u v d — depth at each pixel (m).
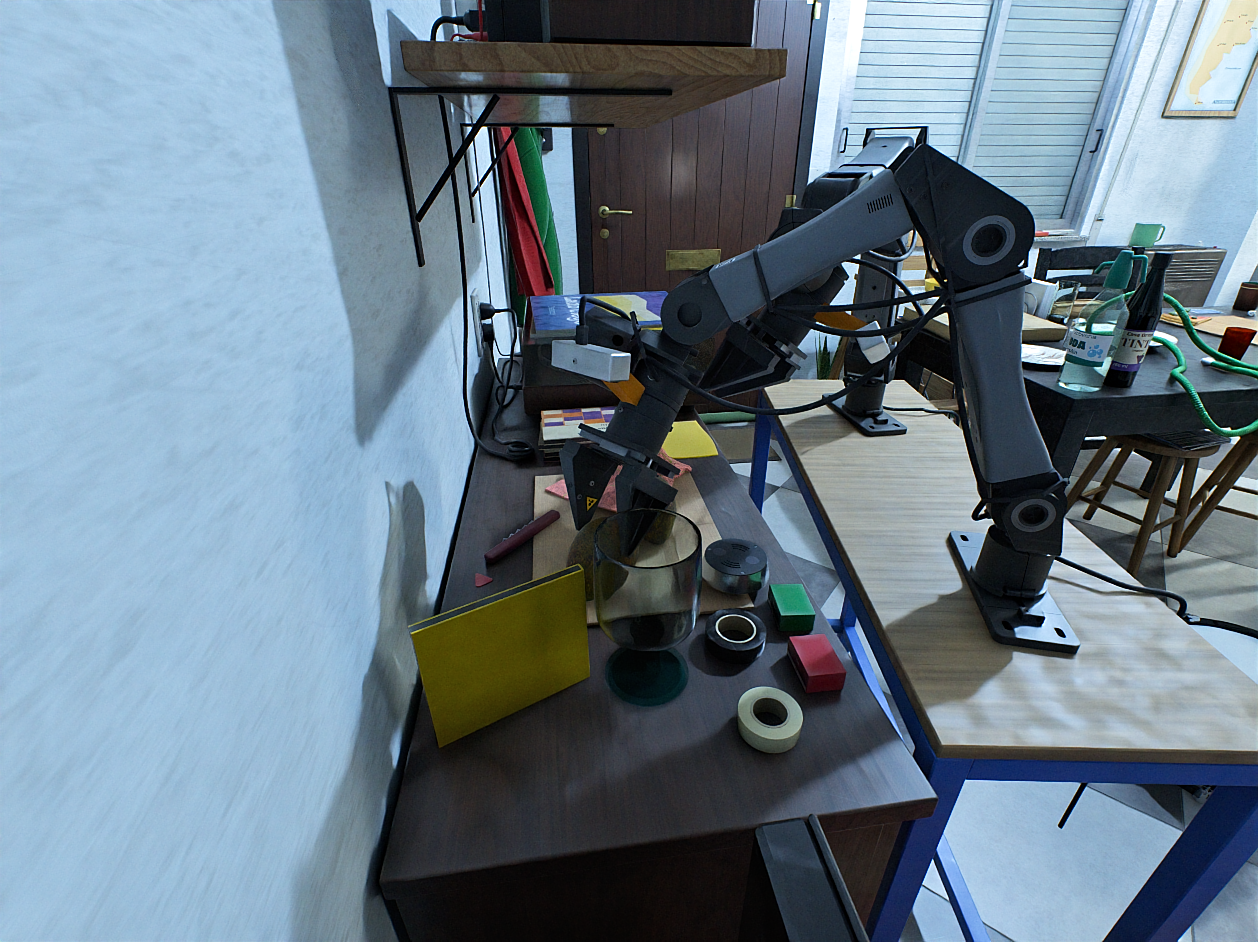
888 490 0.834
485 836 0.418
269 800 0.284
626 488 0.567
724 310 0.552
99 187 0.203
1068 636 0.562
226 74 0.291
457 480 0.841
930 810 0.447
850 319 0.664
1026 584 0.601
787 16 2.367
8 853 0.155
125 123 0.218
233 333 0.281
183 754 0.225
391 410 0.536
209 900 0.234
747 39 0.542
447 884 0.403
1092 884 1.121
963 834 1.205
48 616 0.171
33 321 0.173
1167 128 2.788
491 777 0.459
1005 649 0.561
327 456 0.383
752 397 3.140
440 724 0.472
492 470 0.920
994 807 1.255
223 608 0.257
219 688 0.251
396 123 0.618
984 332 0.507
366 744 0.416
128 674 0.200
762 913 0.243
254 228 0.308
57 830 0.170
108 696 0.191
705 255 2.754
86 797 0.180
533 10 0.670
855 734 0.492
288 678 0.311
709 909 0.493
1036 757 0.471
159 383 0.226
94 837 0.182
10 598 0.160
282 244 0.339
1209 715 0.493
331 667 0.366
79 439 0.187
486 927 0.457
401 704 0.504
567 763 0.469
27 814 0.161
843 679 0.528
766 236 2.759
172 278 0.238
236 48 0.303
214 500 0.256
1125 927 0.628
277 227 0.335
